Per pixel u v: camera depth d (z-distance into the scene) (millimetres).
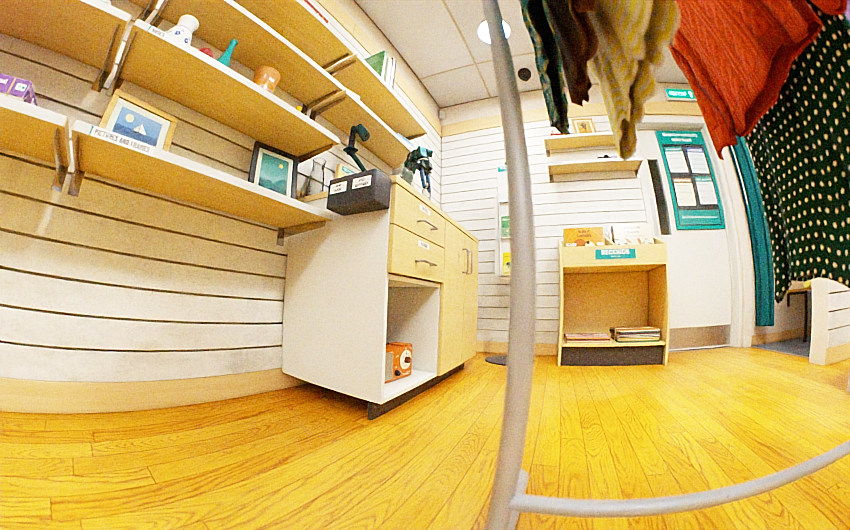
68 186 383
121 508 187
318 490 462
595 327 1946
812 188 123
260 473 476
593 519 322
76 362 390
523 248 310
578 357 1667
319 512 389
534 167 2375
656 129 1898
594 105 2120
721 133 315
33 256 289
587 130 2083
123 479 257
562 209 2216
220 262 896
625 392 1008
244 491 395
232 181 664
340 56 1191
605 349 1585
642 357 1445
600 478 451
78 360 397
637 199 1905
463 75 2385
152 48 415
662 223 4390
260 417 777
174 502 279
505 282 2379
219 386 836
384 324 902
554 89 478
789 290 948
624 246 1573
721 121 307
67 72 275
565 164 2068
